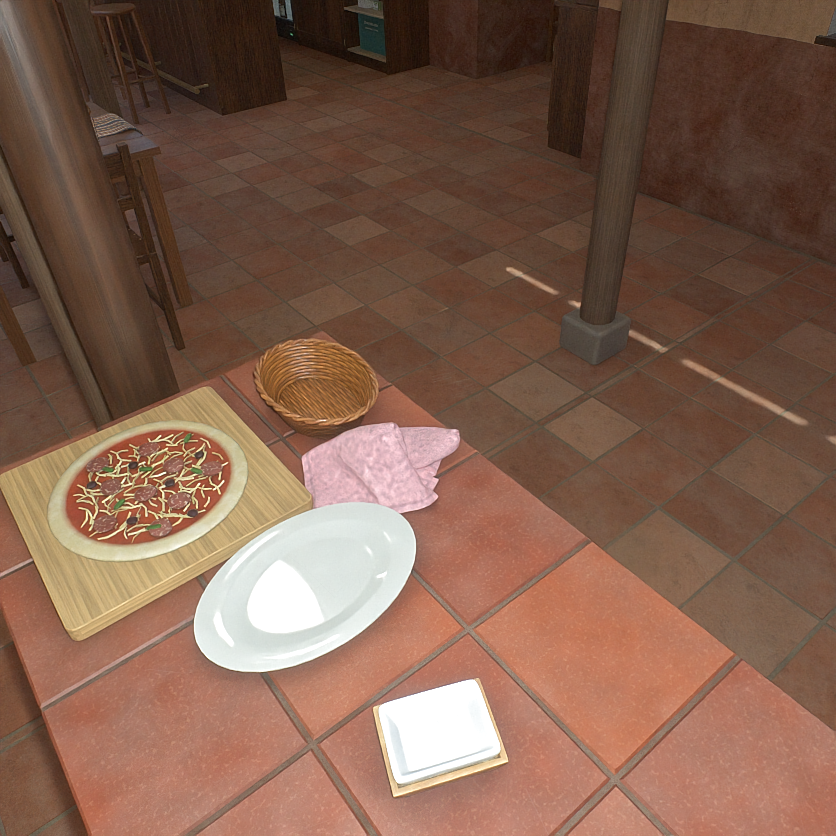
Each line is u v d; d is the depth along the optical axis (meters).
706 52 3.535
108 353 1.206
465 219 3.996
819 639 1.923
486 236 3.827
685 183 3.940
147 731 0.798
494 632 0.881
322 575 0.946
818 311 3.167
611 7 3.842
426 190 4.326
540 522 1.016
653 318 3.161
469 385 2.829
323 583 0.936
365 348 3.050
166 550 0.956
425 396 2.784
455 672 0.842
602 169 2.476
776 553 2.148
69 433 2.682
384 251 3.730
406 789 0.708
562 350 2.994
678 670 0.835
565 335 2.943
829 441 2.518
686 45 3.601
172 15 5.486
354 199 4.257
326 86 6.097
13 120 0.957
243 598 0.919
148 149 2.865
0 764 1.731
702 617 1.986
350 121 5.364
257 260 3.697
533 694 0.821
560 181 4.368
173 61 5.856
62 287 1.139
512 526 1.012
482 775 0.750
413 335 3.115
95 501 1.031
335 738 0.786
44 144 0.981
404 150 4.859
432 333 3.122
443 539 0.997
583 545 0.985
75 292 1.132
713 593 2.045
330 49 6.867
